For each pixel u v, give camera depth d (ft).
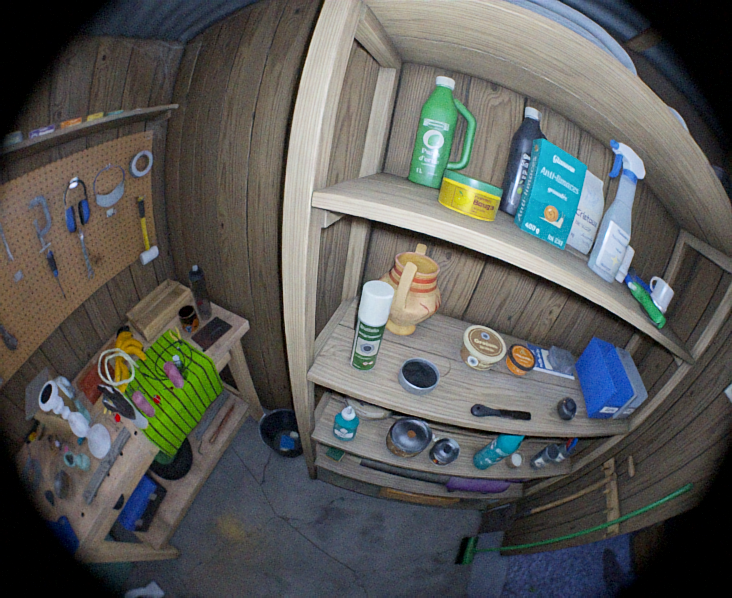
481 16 0.323
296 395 1.740
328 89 0.659
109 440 0.968
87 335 1.535
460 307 2.219
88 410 1.024
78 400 0.926
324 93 0.664
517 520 2.445
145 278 2.756
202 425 3.297
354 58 1.261
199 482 2.375
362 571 1.958
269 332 3.261
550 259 0.795
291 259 1.096
